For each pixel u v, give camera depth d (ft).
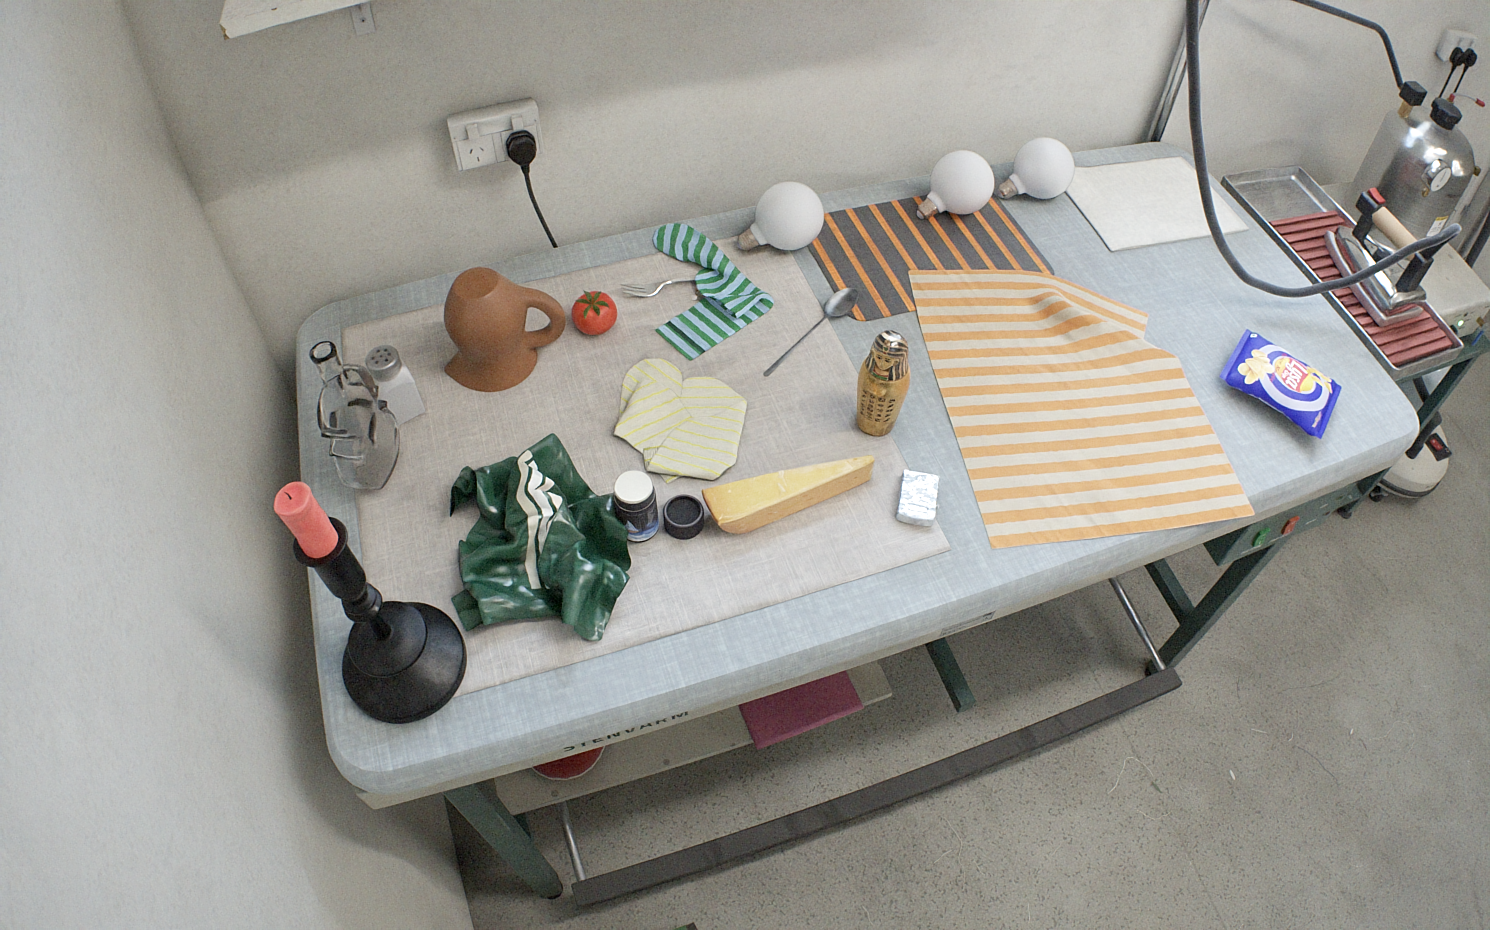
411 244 4.136
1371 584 6.757
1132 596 6.649
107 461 2.222
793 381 3.806
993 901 5.365
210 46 3.024
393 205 3.935
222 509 3.098
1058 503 3.505
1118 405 3.807
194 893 2.007
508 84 3.684
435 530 3.329
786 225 4.048
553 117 3.891
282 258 3.912
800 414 3.707
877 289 4.139
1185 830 5.624
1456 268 5.244
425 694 2.886
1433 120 4.701
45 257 2.010
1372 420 3.846
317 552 2.318
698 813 5.644
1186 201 4.669
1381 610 6.618
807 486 3.356
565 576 3.026
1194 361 3.989
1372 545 6.979
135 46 2.858
